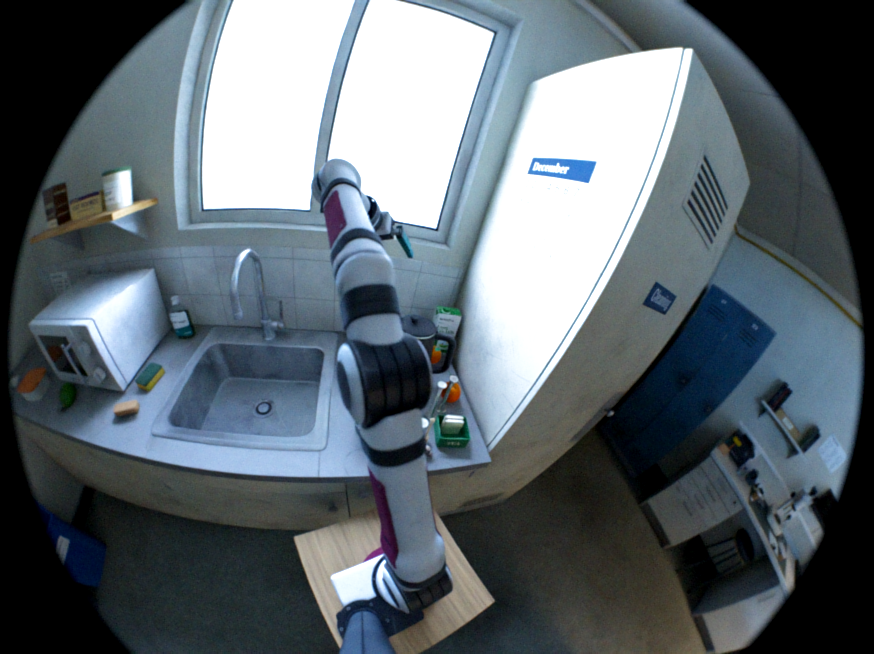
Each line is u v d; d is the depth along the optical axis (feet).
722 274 4.116
